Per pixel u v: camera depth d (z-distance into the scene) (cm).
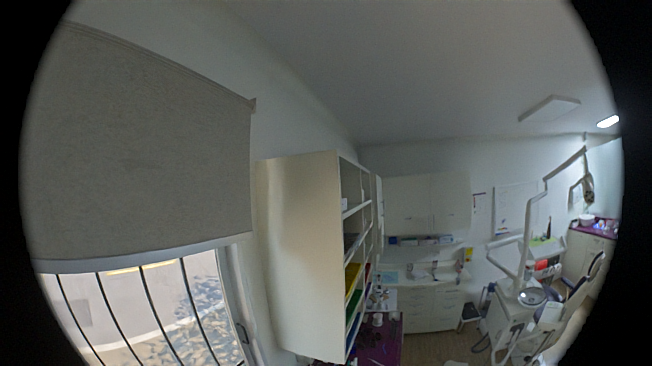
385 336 88.7
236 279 47.2
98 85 11.9
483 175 176.8
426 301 156.0
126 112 18.7
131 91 18.9
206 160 36.8
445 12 36.2
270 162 56.9
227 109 43.2
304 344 47.9
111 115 15.8
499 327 65.2
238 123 47.1
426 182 179.6
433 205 174.7
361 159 240.8
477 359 70.0
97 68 10.5
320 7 42.1
